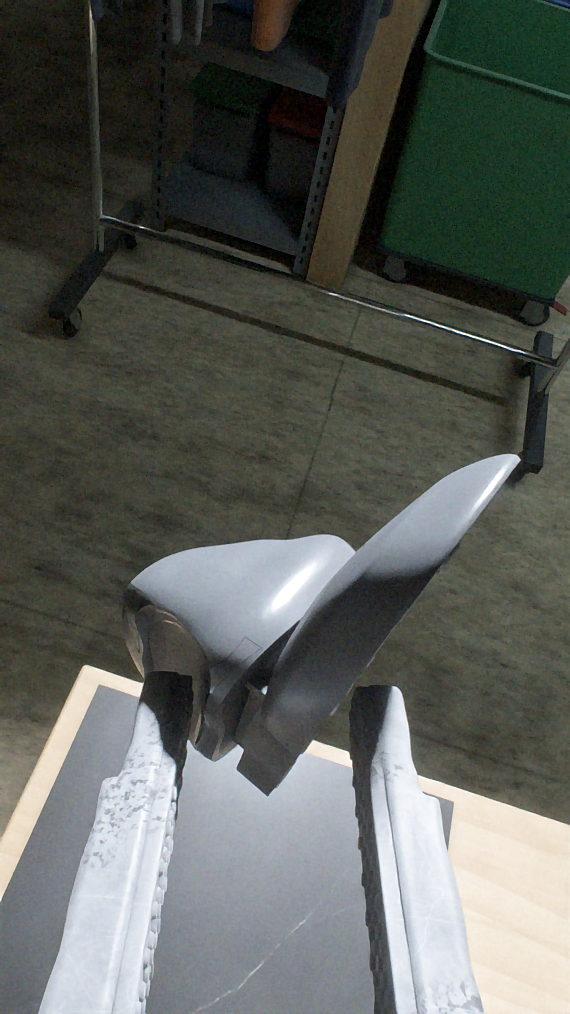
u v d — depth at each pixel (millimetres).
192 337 1883
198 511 1586
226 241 2129
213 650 159
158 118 1850
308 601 166
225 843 403
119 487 1586
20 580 1426
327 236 1954
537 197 1808
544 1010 386
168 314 1916
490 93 1652
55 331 1814
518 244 1917
